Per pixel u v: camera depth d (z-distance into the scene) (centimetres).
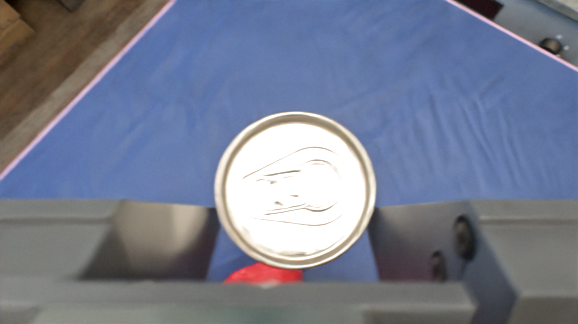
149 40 49.8
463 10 48.7
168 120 46.4
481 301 6.4
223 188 15.0
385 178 43.1
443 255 7.9
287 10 50.1
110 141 46.0
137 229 7.6
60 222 6.5
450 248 7.6
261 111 46.2
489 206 6.7
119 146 45.8
